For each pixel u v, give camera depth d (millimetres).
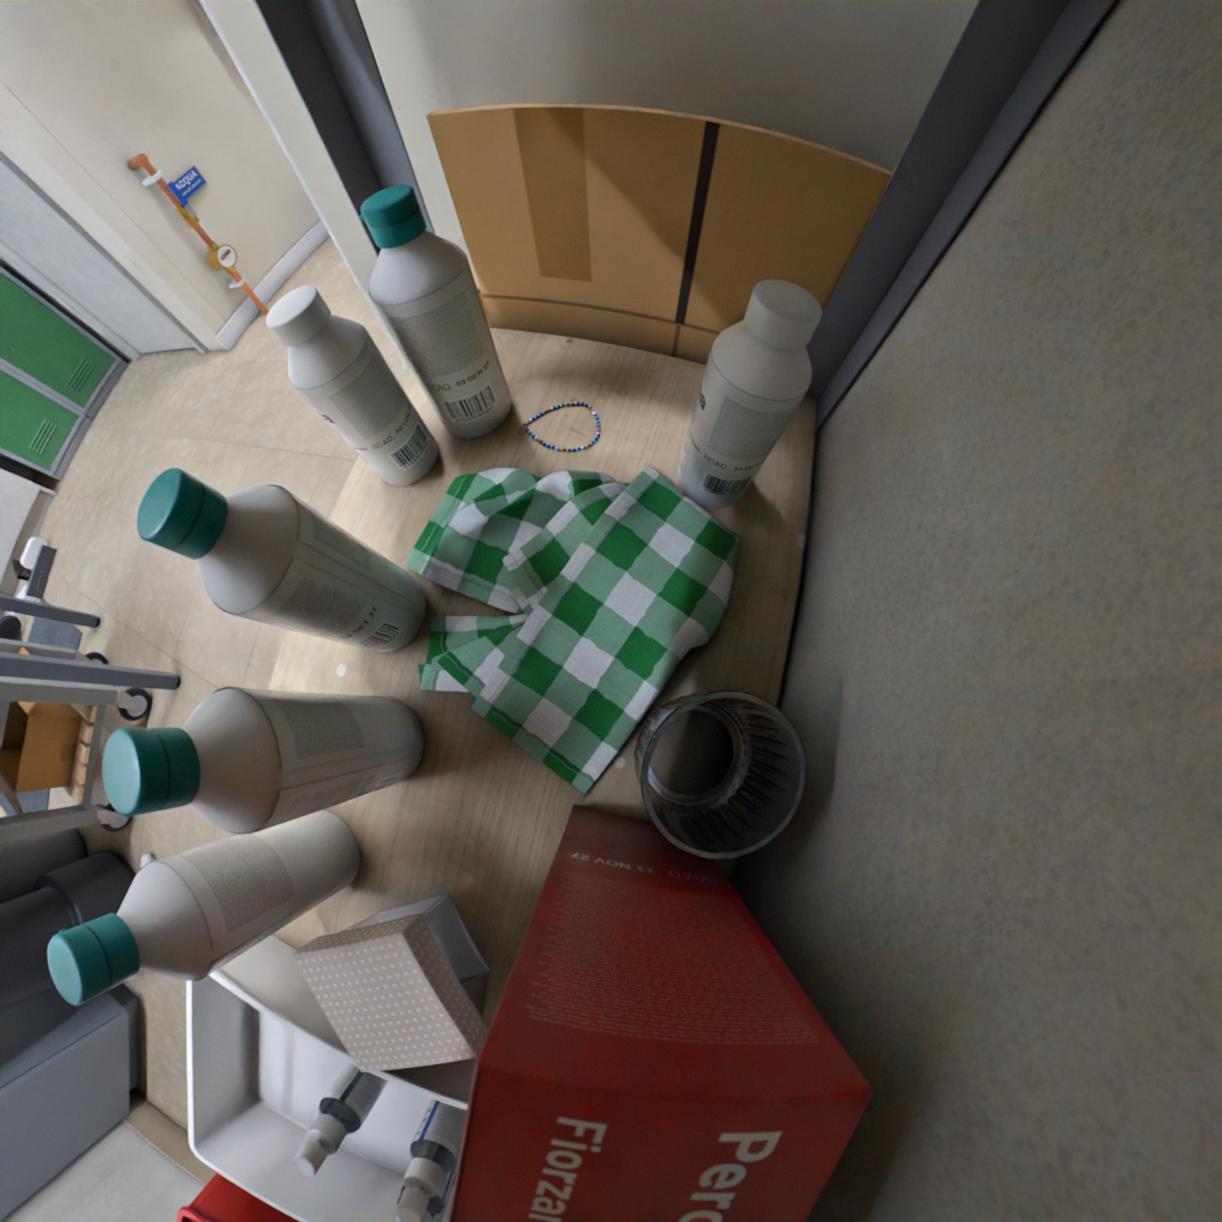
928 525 152
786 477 305
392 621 236
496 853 245
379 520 294
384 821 247
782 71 122
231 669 751
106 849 619
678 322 299
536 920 107
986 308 113
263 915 139
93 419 953
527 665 258
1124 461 59
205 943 102
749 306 149
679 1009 75
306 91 104
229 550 121
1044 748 74
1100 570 66
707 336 305
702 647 276
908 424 178
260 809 116
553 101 166
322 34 87
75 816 480
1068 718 69
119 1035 419
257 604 137
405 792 252
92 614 747
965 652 116
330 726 165
